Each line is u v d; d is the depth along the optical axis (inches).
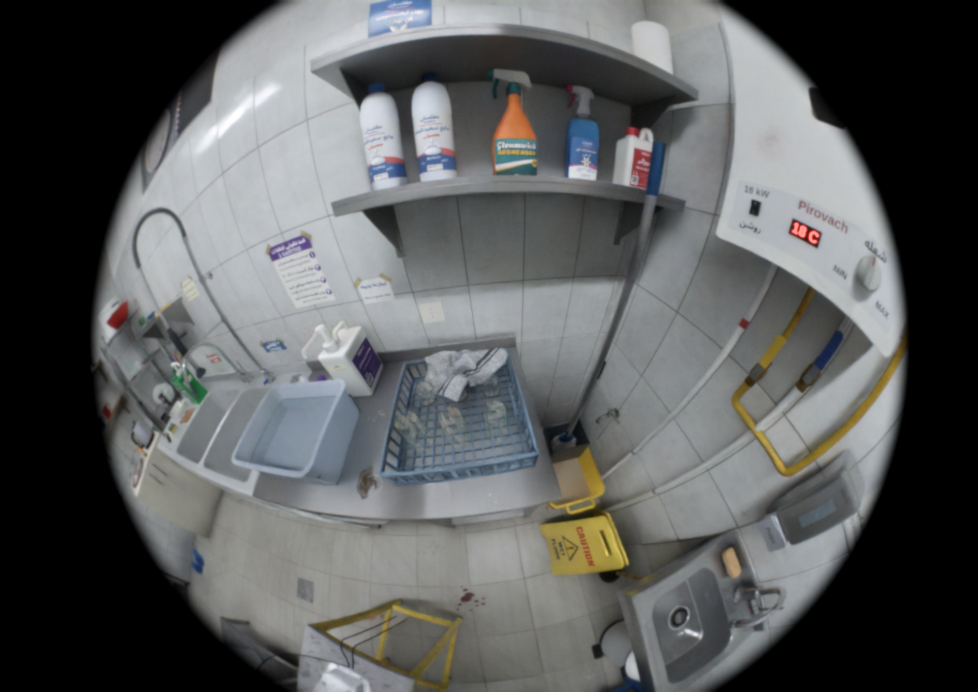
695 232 15.81
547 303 30.93
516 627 20.99
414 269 24.35
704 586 8.31
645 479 26.76
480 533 37.46
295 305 23.40
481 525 38.88
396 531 36.48
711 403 16.44
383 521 21.13
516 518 39.97
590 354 40.59
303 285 22.02
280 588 16.18
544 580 28.84
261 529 26.52
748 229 6.96
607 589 25.16
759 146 3.84
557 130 16.34
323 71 5.03
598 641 15.90
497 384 28.77
